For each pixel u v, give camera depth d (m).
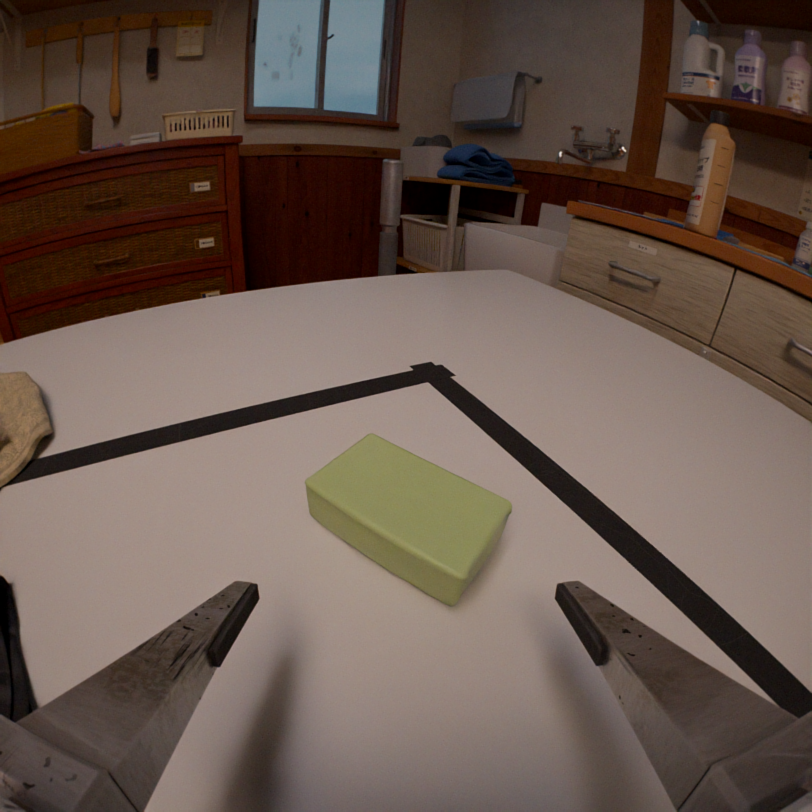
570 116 1.160
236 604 0.094
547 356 0.369
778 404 0.331
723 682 0.052
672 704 0.051
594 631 0.082
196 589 0.143
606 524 0.190
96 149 0.737
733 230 0.818
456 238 1.448
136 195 0.859
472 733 0.105
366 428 0.251
